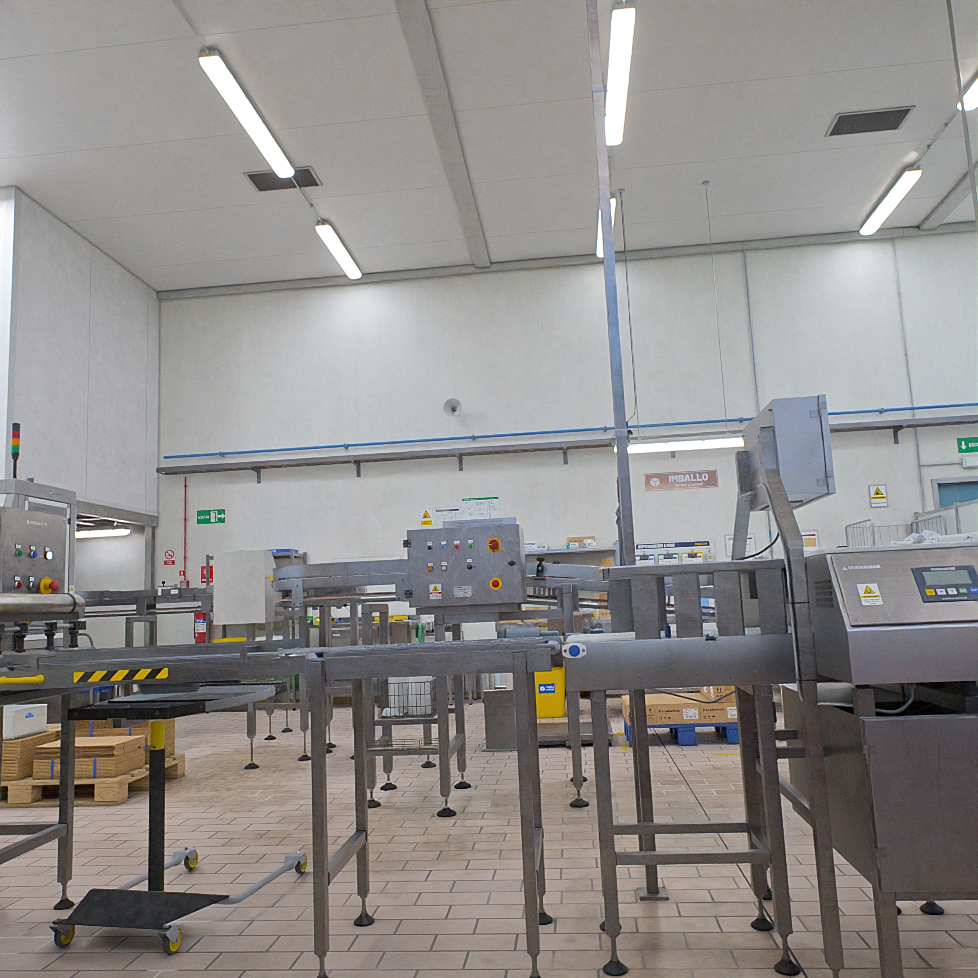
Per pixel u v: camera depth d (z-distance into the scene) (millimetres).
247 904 2924
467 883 3039
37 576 2939
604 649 2326
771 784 2275
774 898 2243
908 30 5844
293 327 9717
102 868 3430
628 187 7900
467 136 6914
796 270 9185
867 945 2358
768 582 2319
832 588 2085
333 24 5521
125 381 9050
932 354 8910
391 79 6123
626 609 2774
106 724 5087
